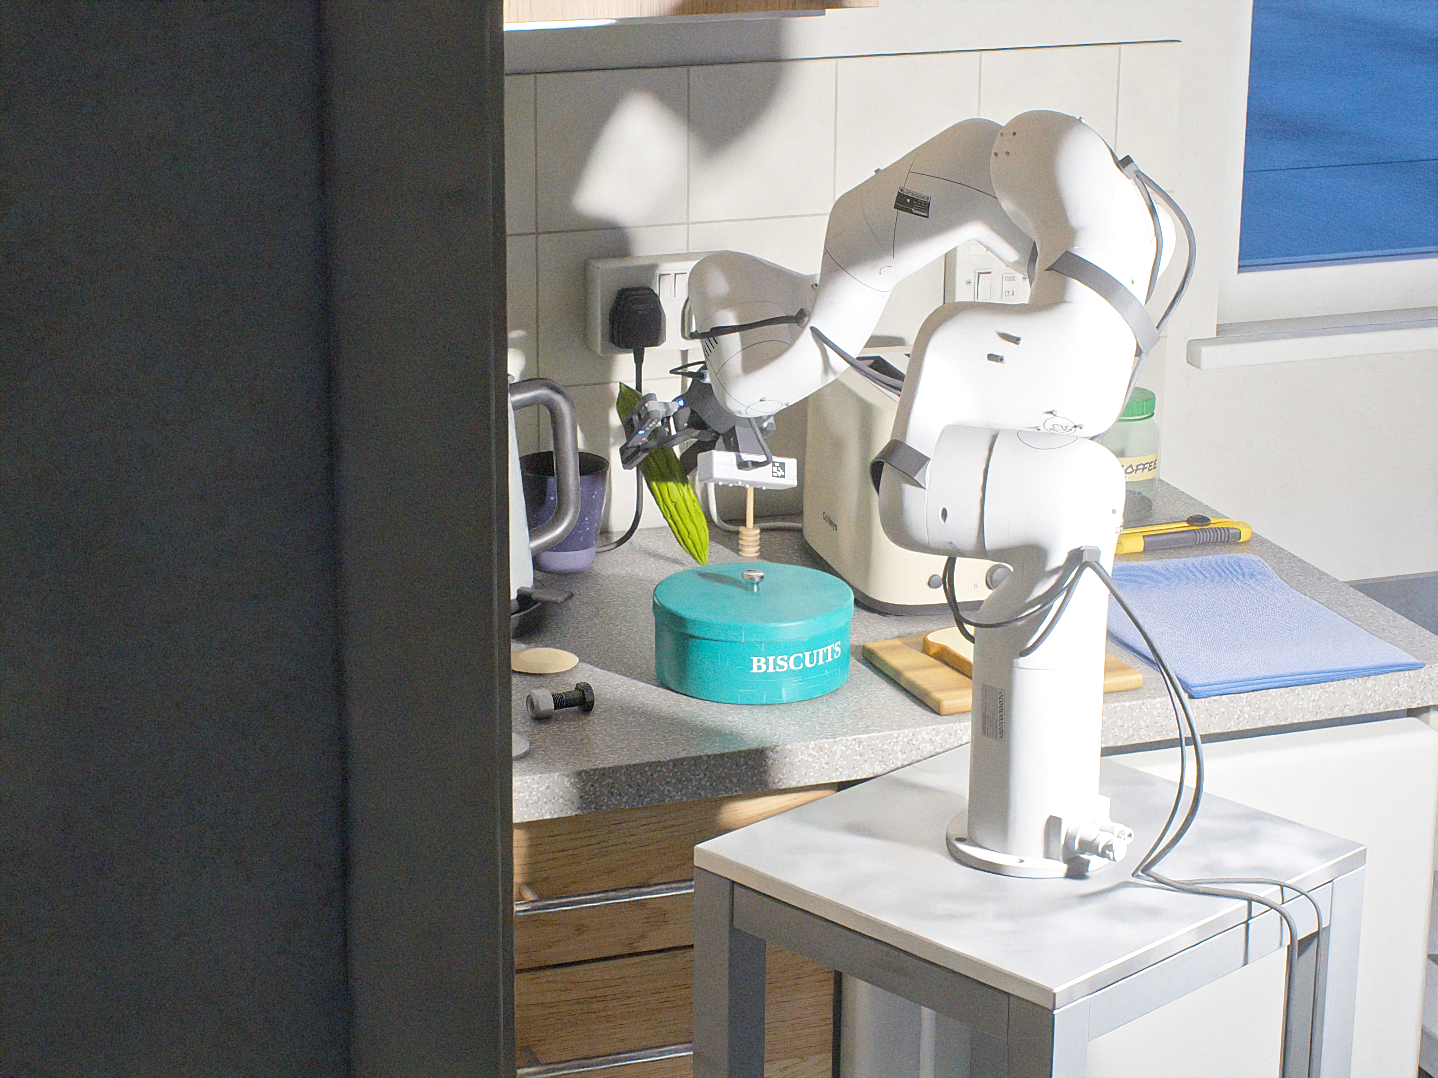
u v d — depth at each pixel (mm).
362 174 1197
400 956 1293
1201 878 2344
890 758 2639
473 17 1194
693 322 3048
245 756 1261
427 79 1195
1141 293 2387
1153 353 3300
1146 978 2240
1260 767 2767
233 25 1179
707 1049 2432
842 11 3088
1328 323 3390
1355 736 2810
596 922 2634
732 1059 2419
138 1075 1284
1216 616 2900
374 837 1274
